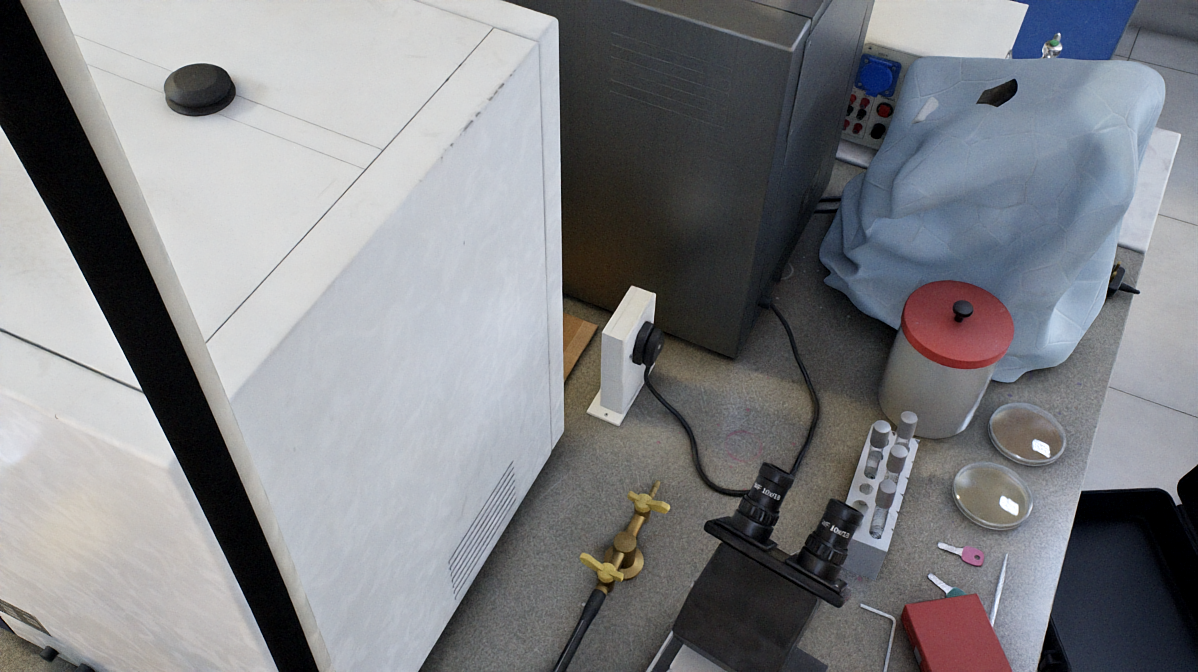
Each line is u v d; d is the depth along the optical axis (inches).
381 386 35.67
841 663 51.04
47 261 30.96
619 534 52.66
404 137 34.32
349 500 36.57
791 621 37.63
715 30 46.43
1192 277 110.60
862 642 51.67
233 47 36.88
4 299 30.10
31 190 32.61
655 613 52.35
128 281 16.70
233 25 37.60
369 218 32.15
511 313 44.06
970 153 53.84
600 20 48.79
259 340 29.33
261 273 30.78
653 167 53.56
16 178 32.93
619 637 51.61
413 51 36.94
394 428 37.76
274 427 30.54
